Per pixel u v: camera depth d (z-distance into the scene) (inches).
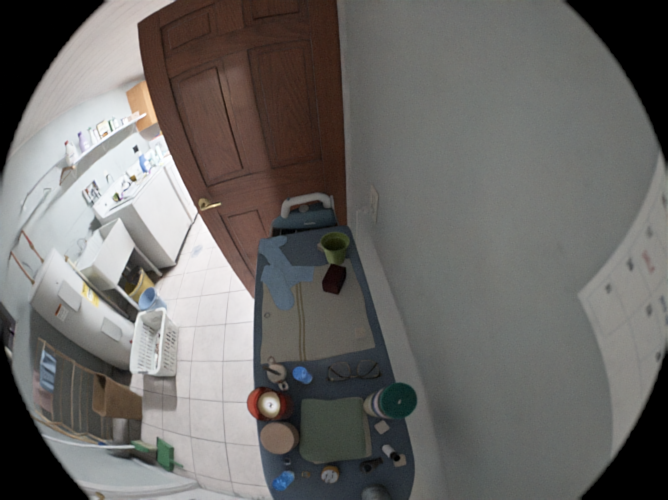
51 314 15.96
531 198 5.22
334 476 11.57
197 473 27.60
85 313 29.08
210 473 28.69
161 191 67.01
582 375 2.65
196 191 34.15
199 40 14.84
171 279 72.11
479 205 8.34
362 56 16.41
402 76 11.17
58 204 25.28
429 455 14.74
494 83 4.76
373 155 22.46
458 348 11.43
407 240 18.02
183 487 19.64
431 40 6.62
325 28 18.58
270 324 23.51
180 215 81.97
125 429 29.27
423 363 17.22
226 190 36.11
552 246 4.60
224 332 57.89
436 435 13.81
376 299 33.78
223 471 30.03
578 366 2.96
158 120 21.69
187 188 33.02
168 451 29.85
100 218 47.13
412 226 16.49
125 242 51.43
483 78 5.15
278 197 40.42
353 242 31.29
